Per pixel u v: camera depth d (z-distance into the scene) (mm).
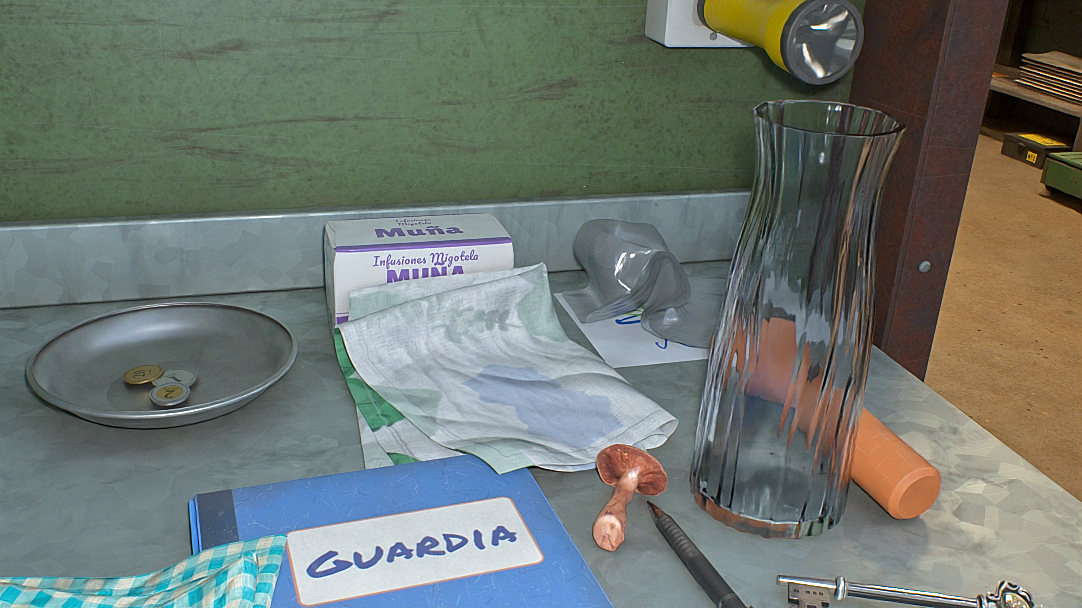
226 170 735
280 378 591
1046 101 4264
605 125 806
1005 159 4365
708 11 729
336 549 462
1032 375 2478
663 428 601
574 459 551
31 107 681
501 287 671
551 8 756
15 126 683
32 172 697
